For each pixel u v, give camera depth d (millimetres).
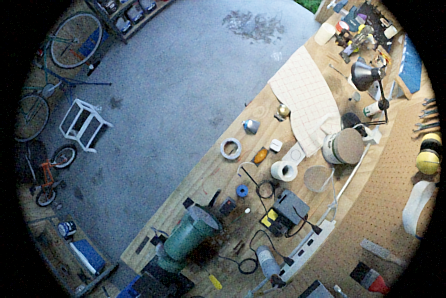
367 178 671
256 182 903
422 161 306
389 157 571
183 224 724
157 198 1779
